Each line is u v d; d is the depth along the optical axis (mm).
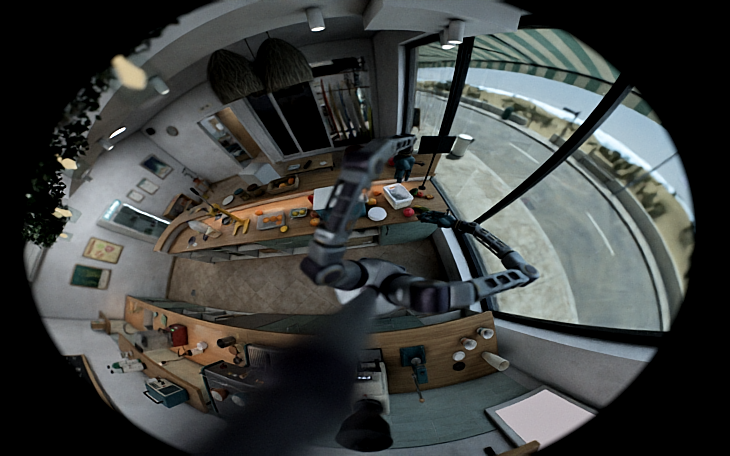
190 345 711
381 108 2110
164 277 1945
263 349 667
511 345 546
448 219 856
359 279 610
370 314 165
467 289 387
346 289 617
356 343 70
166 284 1936
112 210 896
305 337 60
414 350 659
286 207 1360
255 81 573
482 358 547
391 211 1189
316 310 1633
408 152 670
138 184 1486
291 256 2048
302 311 1638
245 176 1994
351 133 3116
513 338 553
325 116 3335
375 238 1924
